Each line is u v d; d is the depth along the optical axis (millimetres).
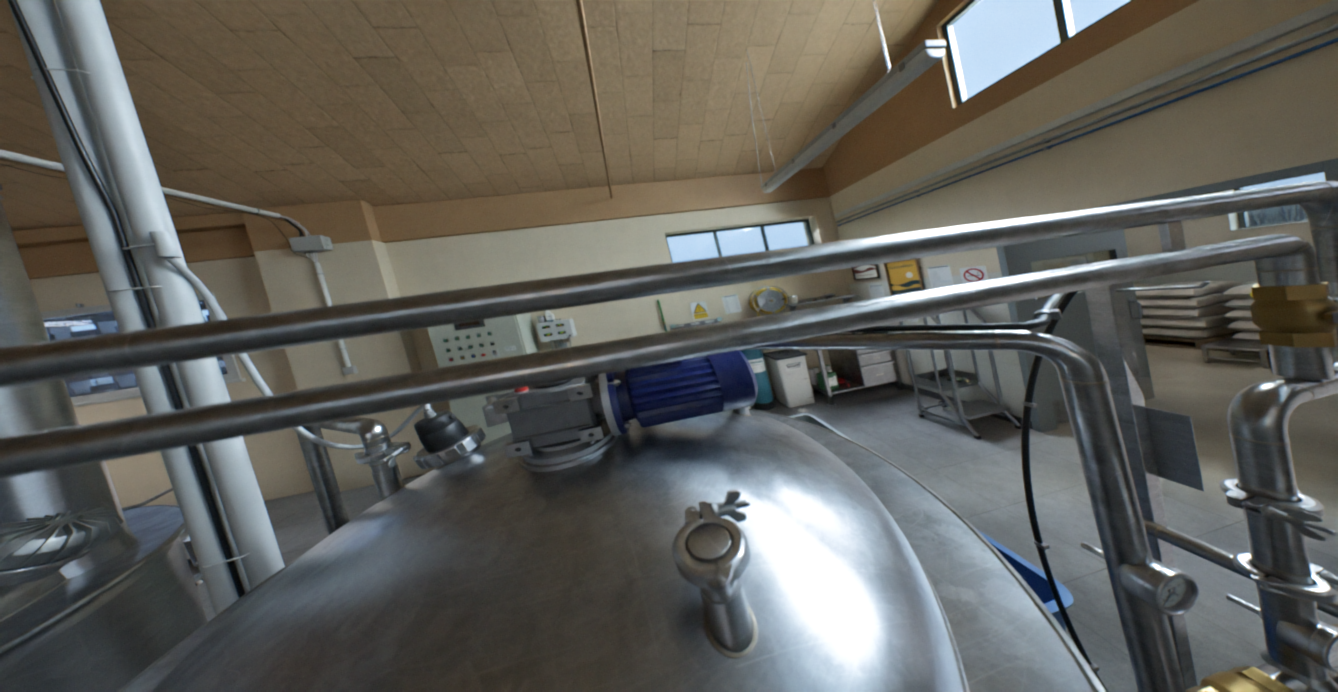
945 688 264
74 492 682
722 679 239
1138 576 371
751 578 307
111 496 737
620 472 447
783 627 272
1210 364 3131
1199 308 3539
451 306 248
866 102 1496
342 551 413
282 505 2967
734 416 689
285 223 2990
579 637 262
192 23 1739
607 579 303
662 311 3709
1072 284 343
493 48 2120
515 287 259
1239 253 381
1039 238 345
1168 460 684
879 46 2614
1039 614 338
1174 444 670
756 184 3837
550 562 322
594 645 256
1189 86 1459
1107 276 350
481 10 1912
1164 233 387
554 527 362
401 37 1971
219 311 603
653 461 471
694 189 3720
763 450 527
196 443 230
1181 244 386
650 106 2760
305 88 2145
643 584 298
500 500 419
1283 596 417
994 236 327
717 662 247
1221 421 2231
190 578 831
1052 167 1988
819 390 3621
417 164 2877
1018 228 331
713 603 253
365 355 3101
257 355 3099
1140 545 375
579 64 2319
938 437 2536
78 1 535
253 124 2304
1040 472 1986
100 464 734
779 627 272
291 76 2064
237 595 571
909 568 358
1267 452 403
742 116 3044
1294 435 1991
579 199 3521
